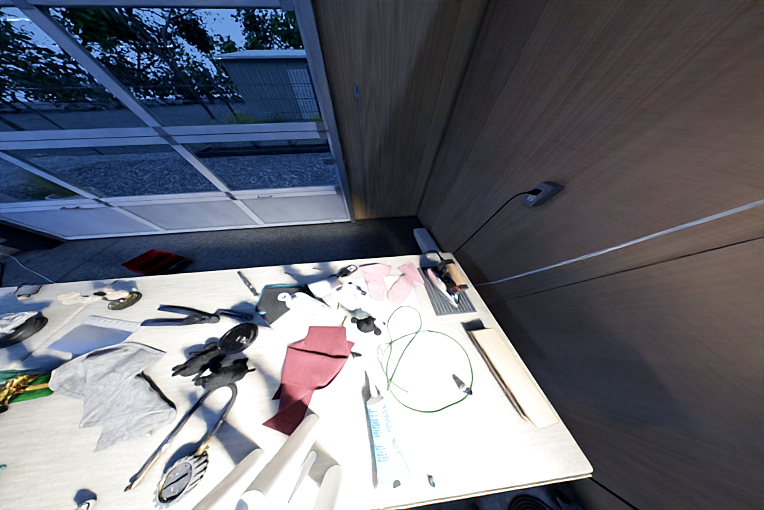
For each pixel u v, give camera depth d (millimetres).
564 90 577
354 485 309
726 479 388
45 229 1844
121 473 323
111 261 1766
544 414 346
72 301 492
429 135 1355
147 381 425
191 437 355
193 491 307
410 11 815
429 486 307
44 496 306
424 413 376
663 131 405
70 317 552
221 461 332
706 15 341
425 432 355
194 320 515
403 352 461
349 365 443
